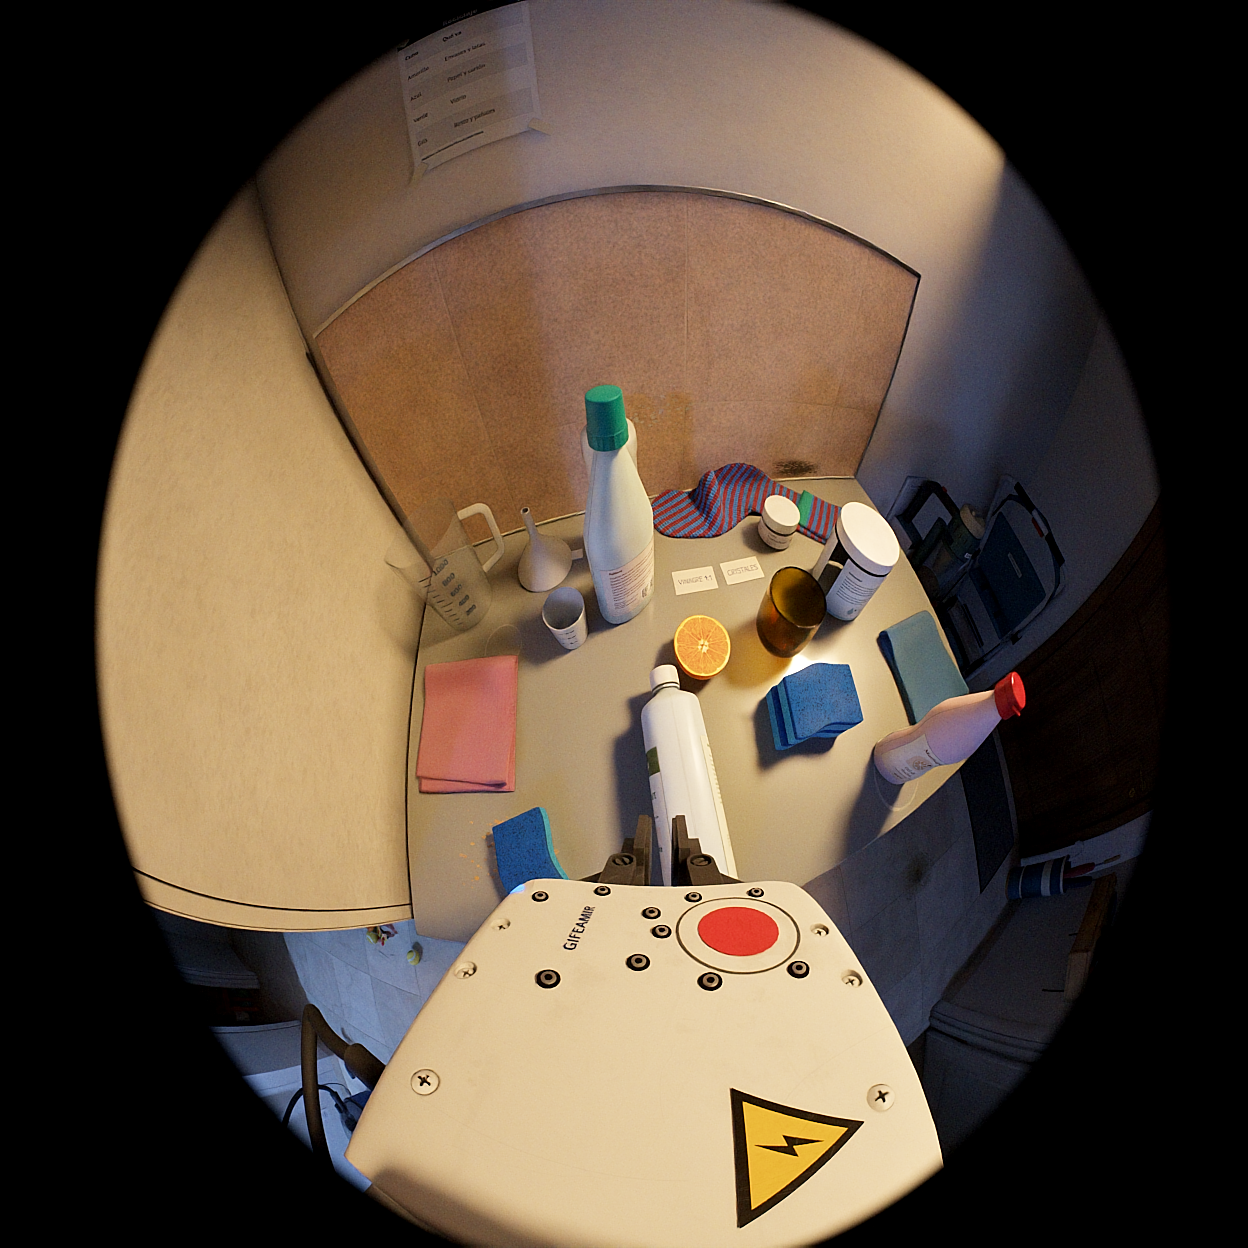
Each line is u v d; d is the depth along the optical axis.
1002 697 0.132
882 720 0.335
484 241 0.184
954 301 0.200
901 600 0.414
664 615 0.430
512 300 0.251
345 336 0.185
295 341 0.137
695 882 0.094
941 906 0.684
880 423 0.459
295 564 0.207
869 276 0.227
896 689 0.350
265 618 0.159
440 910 0.266
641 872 0.111
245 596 0.131
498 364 0.308
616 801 0.329
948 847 0.806
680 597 0.442
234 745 0.098
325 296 0.133
